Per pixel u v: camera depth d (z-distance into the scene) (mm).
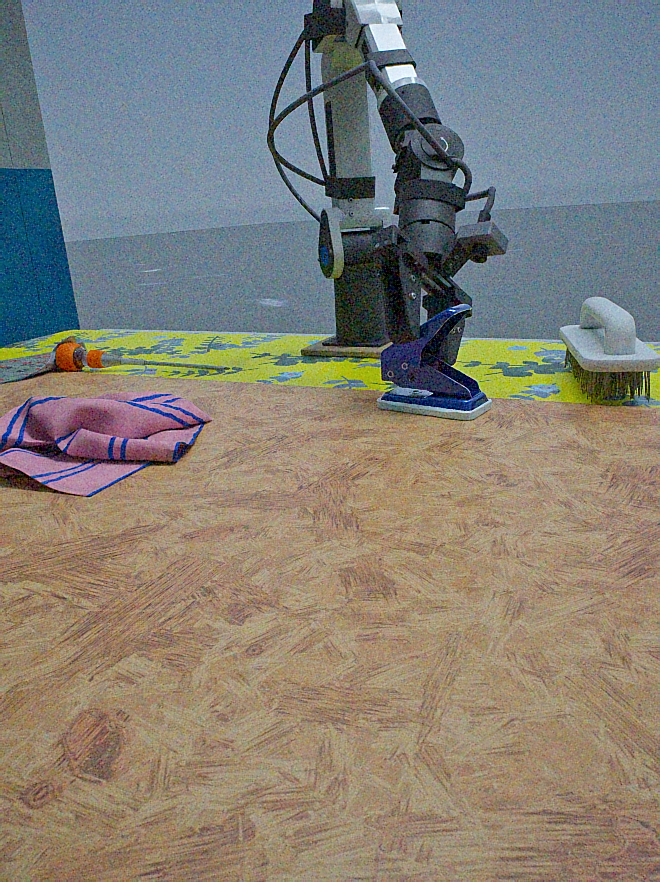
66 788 246
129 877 211
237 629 333
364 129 887
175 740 265
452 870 207
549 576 361
